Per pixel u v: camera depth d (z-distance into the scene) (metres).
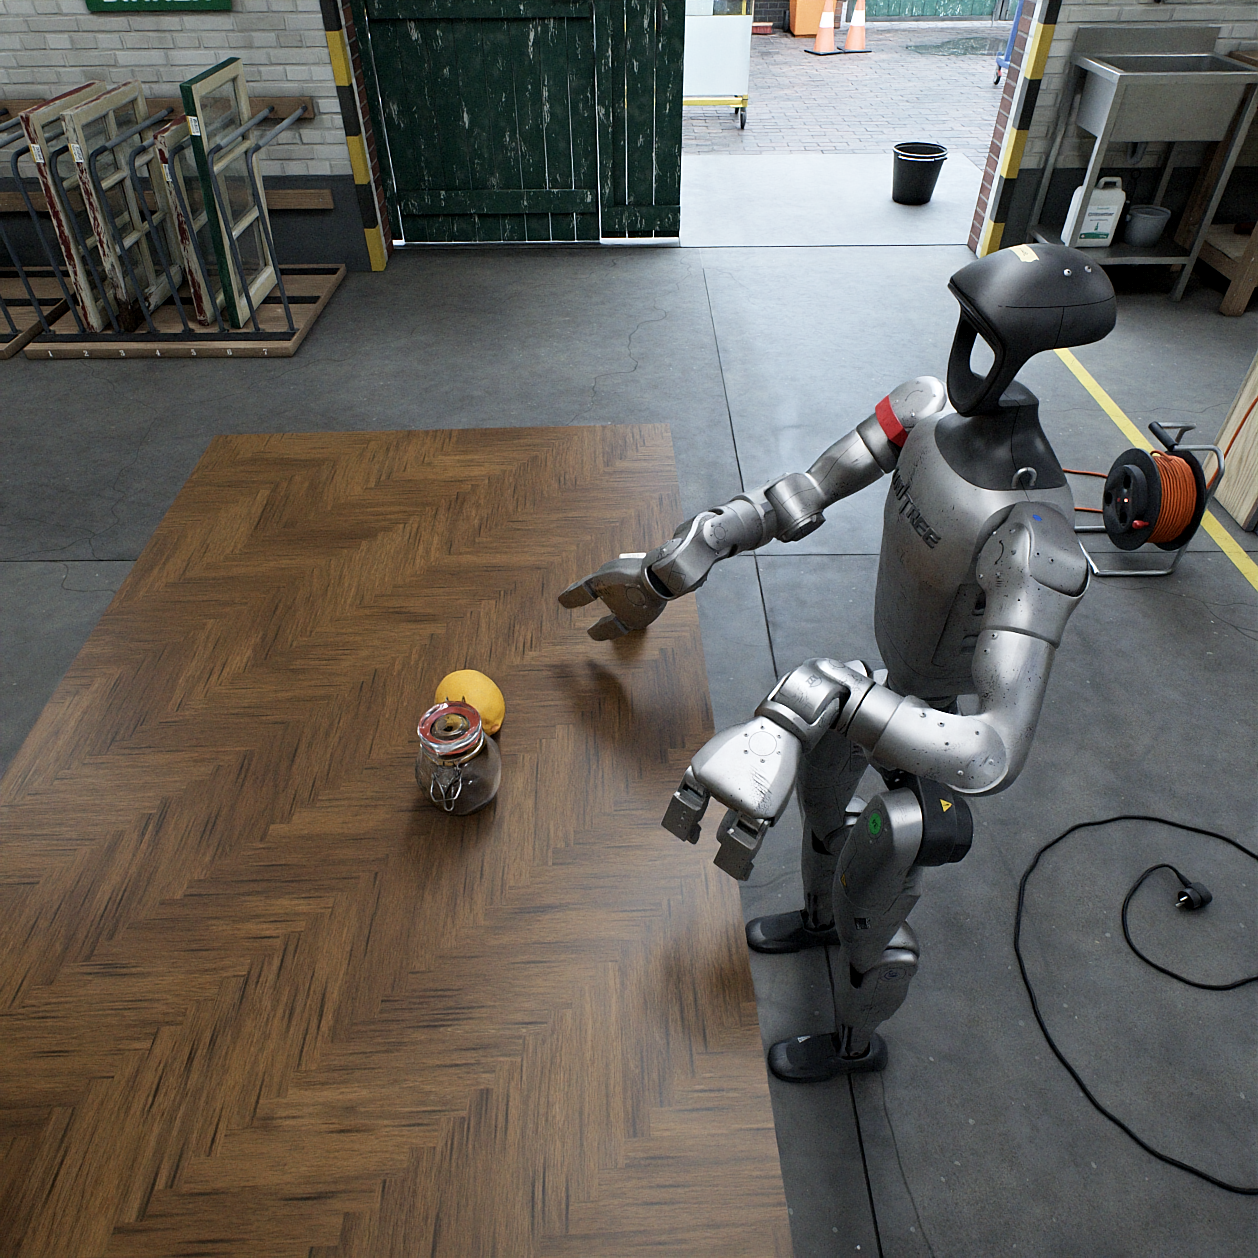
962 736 0.766
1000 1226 1.360
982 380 0.867
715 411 3.319
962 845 1.080
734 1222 0.686
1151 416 3.265
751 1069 0.771
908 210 5.113
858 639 2.363
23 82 3.911
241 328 3.815
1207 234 4.101
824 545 2.681
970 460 0.869
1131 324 3.886
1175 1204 1.380
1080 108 3.868
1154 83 3.493
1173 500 2.405
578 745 1.050
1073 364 3.592
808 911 1.642
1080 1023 1.592
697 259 4.535
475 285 4.289
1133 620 2.412
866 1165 1.427
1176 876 1.816
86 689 1.126
